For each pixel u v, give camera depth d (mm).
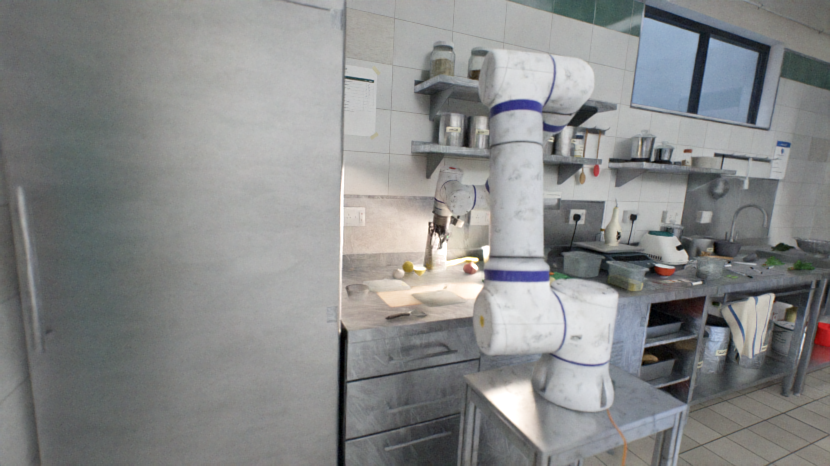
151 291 869
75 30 743
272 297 979
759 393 2446
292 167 945
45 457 842
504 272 870
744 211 3037
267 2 864
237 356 969
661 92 4947
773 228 3257
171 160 842
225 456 1000
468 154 1710
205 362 941
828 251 2696
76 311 820
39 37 724
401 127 1785
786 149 3121
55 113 752
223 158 882
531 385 999
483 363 1338
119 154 803
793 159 3198
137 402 896
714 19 2545
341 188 1005
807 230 3499
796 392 2430
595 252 2024
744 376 2255
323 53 929
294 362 1032
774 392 2467
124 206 822
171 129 832
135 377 886
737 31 2719
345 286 1500
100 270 824
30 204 760
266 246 952
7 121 726
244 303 954
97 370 853
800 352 2522
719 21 2572
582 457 813
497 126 917
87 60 758
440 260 1801
